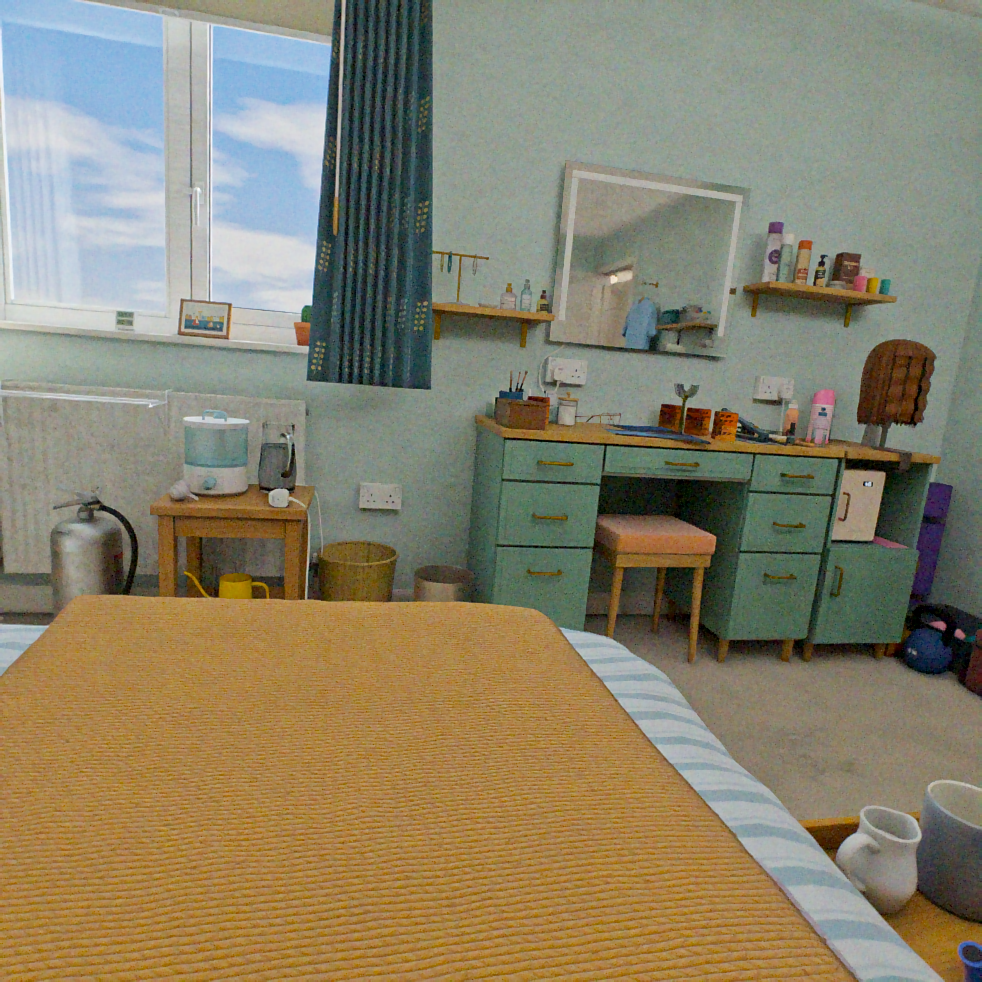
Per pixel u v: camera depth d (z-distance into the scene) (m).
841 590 2.201
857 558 2.189
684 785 0.486
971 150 2.503
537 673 0.642
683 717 0.626
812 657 2.326
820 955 0.342
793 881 0.418
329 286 2.019
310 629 0.703
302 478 2.153
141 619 0.683
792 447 2.055
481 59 2.103
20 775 0.430
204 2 1.994
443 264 2.107
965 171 2.516
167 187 2.164
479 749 0.502
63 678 0.558
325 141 1.903
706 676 2.103
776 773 1.599
